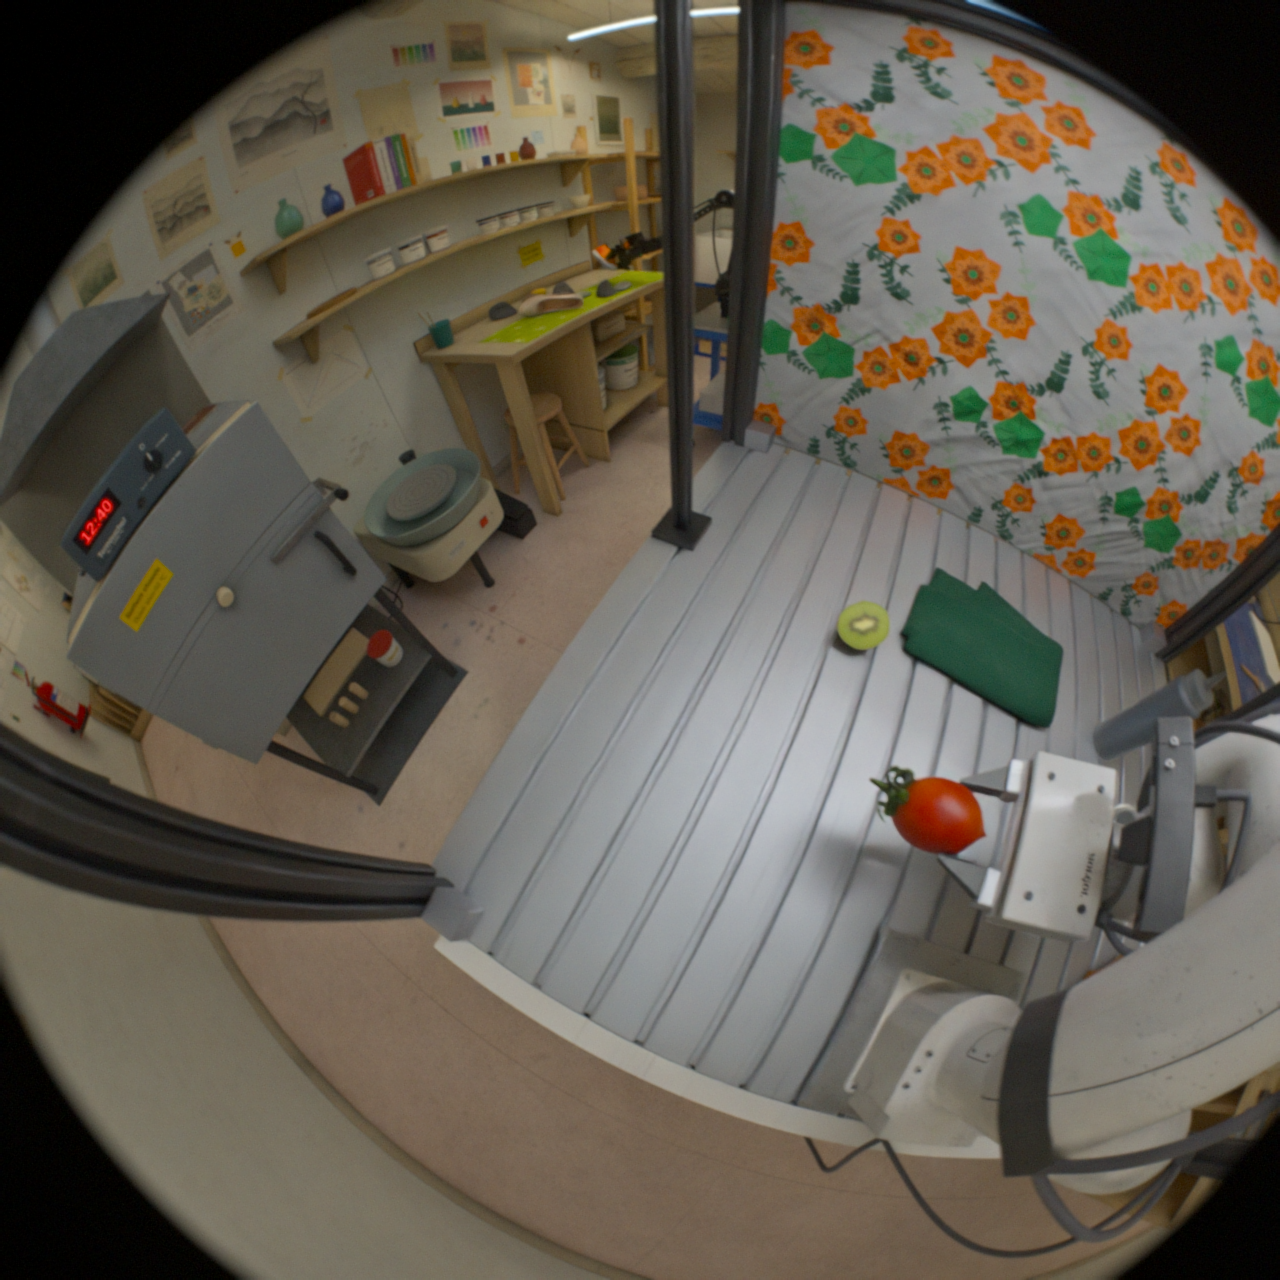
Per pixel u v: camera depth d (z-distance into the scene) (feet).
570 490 6.250
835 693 1.453
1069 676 1.460
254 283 1.610
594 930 1.133
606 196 4.443
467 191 2.768
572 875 1.205
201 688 1.744
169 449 1.042
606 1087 2.931
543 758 1.394
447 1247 1.202
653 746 1.383
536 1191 2.248
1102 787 0.657
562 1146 2.577
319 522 2.248
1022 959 0.995
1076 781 0.701
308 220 1.579
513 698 4.723
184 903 0.320
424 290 3.414
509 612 5.247
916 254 0.957
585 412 5.777
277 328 2.184
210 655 1.762
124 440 1.220
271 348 2.268
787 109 0.602
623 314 5.580
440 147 1.964
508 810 1.295
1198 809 0.471
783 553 1.733
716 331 4.577
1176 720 0.453
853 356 1.477
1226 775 0.397
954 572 1.700
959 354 1.215
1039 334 0.936
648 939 1.122
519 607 5.277
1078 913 0.560
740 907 1.159
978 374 1.237
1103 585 1.577
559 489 5.972
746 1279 1.547
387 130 1.295
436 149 1.955
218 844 0.445
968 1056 0.600
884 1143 0.688
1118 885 0.546
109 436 1.035
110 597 0.945
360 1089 2.596
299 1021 2.861
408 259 2.694
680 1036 0.988
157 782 4.033
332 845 3.908
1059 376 1.015
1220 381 0.458
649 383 6.623
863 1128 0.804
